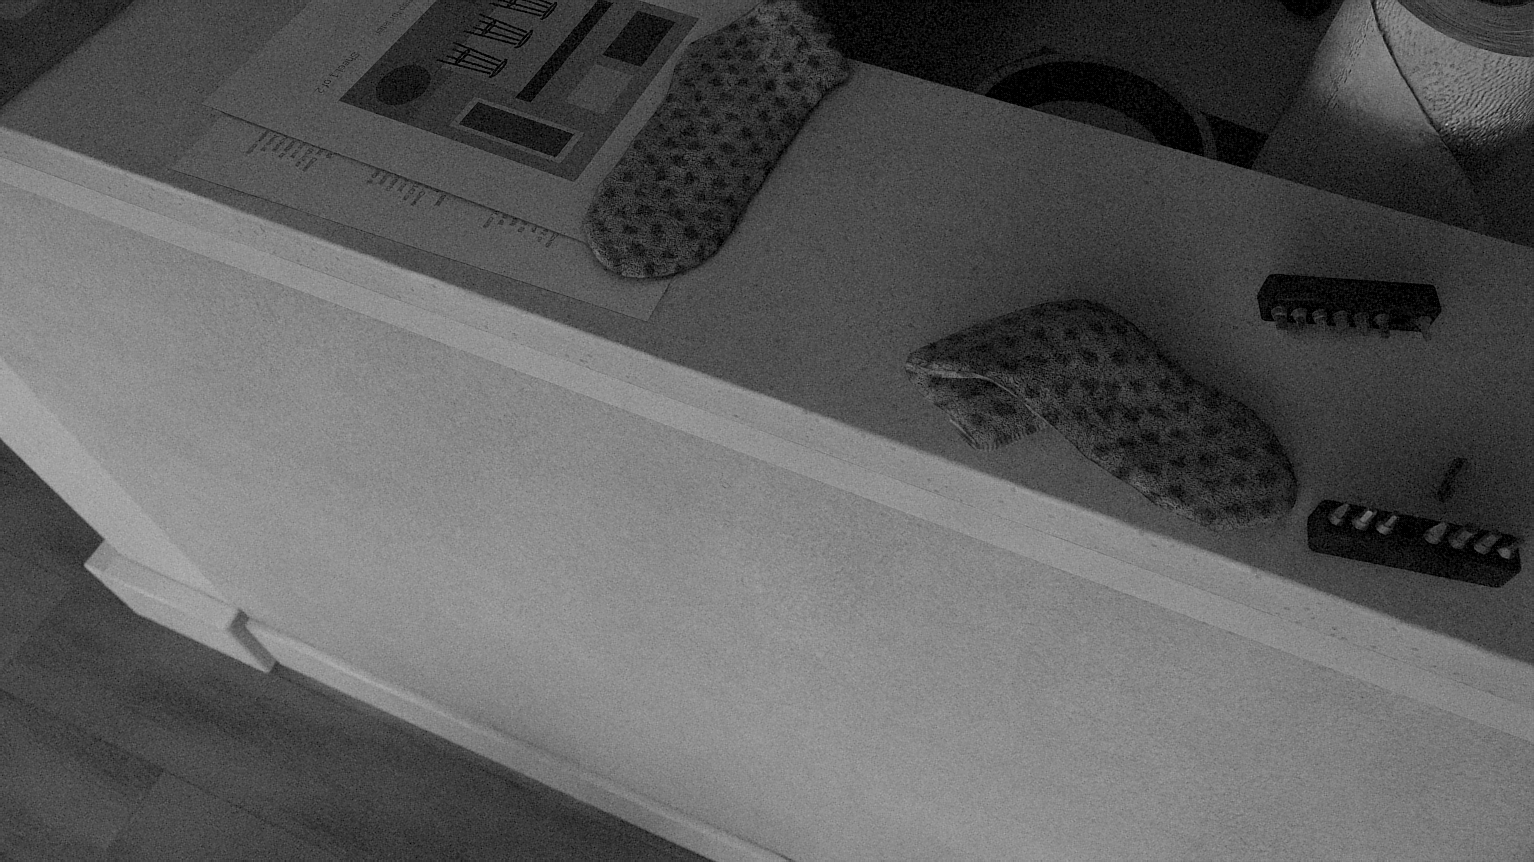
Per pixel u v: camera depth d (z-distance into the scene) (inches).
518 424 29.22
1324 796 27.30
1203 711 26.41
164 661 66.69
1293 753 26.24
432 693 58.69
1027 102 36.55
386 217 23.06
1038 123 24.55
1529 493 19.51
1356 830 28.03
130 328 35.07
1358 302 20.91
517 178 23.57
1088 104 36.74
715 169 23.30
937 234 22.81
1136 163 23.88
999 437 19.65
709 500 28.20
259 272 26.84
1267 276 22.18
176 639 67.44
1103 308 20.66
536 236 22.77
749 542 29.16
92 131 24.52
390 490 37.06
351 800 62.28
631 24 26.24
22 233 32.61
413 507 37.45
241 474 42.29
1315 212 23.10
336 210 23.17
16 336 40.24
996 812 37.78
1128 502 19.44
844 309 21.77
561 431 28.52
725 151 23.60
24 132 24.51
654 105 24.77
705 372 20.97
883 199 23.34
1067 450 20.02
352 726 64.53
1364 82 26.10
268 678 66.10
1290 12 42.28
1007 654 28.21
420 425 31.85
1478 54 24.36
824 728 38.15
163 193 23.85
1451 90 25.22
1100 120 36.71
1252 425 19.95
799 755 41.63
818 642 32.51
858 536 26.52
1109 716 28.63
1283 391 20.69
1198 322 21.56
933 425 20.31
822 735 38.80
